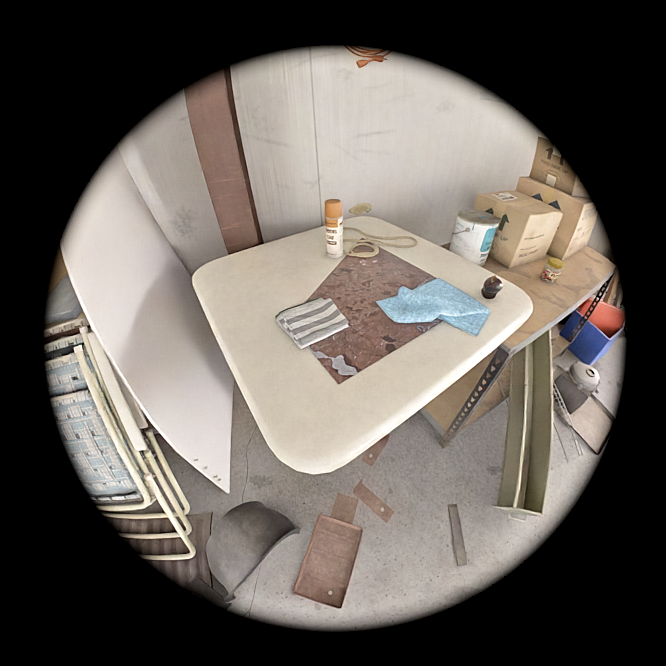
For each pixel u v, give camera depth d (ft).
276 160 3.785
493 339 2.156
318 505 3.550
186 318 3.989
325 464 1.500
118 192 2.828
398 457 3.999
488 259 3.567
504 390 4.311
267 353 2.104
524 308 2.428
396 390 1.818
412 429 4.321
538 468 3.302
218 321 2.412
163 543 3.105
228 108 2.513
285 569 2.975
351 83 3.222
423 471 3.819
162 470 3.907
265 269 3.063
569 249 3.463
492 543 3.013
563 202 3.137
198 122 2.531
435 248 3.336
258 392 1.841
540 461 3.322
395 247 3.370
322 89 3.221
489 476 3.675
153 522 3.306
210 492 3.684
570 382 4.091
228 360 2.097
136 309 2.838
